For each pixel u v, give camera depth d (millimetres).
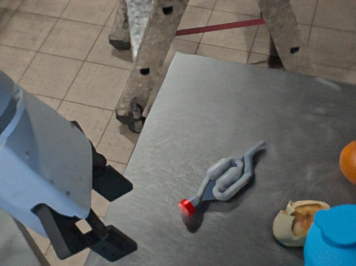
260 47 2121
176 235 679
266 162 738
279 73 835
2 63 2144
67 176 421
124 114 1863
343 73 2015
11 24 2283
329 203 695
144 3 1875
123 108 1836
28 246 682
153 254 666
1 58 2162
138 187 725
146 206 707
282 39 1675
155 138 773
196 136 771
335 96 802
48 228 408
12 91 389
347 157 686
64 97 2020
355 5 2238
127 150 1855
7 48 2195
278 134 765
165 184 725
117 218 698
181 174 734
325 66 2041
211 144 761
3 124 387
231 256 658
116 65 2104
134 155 757
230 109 797
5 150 379
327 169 726
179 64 858
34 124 415
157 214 699
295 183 715
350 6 2236
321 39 2129
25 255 674
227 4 2285
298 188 711
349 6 2236
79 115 1961
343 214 465
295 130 768
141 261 661
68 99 2011
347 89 808
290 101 800
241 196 708
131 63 2106
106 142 1881
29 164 390
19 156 385
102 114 1958
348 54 2072
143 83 1747
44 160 405
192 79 838
